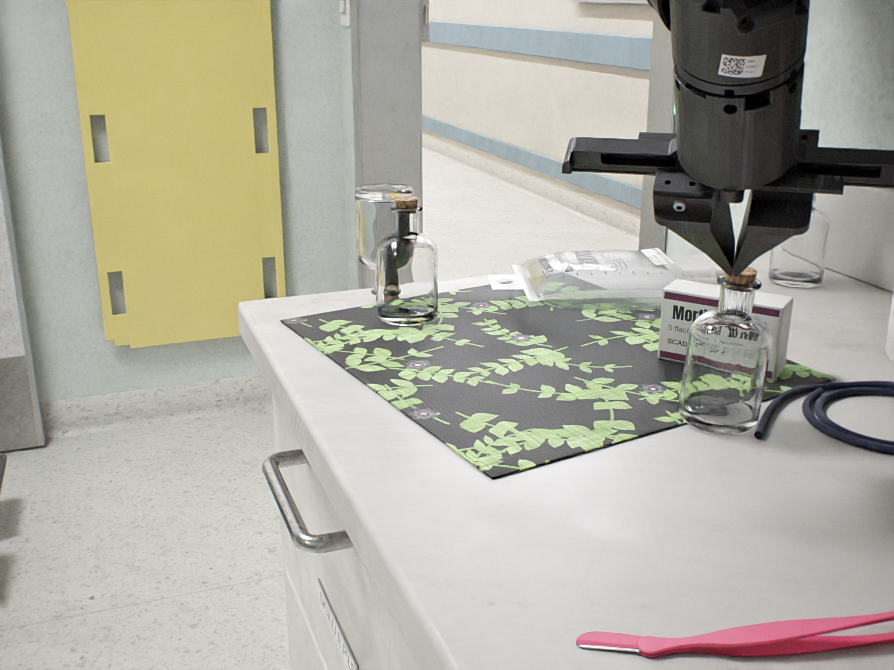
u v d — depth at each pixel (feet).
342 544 2.046
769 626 1.320
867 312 2.720
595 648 1.315
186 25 8.025
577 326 2.583
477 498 1.715
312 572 2.625
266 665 5.790
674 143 1.588
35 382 8.376
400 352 2.395
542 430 1.968
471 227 16.661
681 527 1.621
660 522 1.637
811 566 1.508
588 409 2.068
